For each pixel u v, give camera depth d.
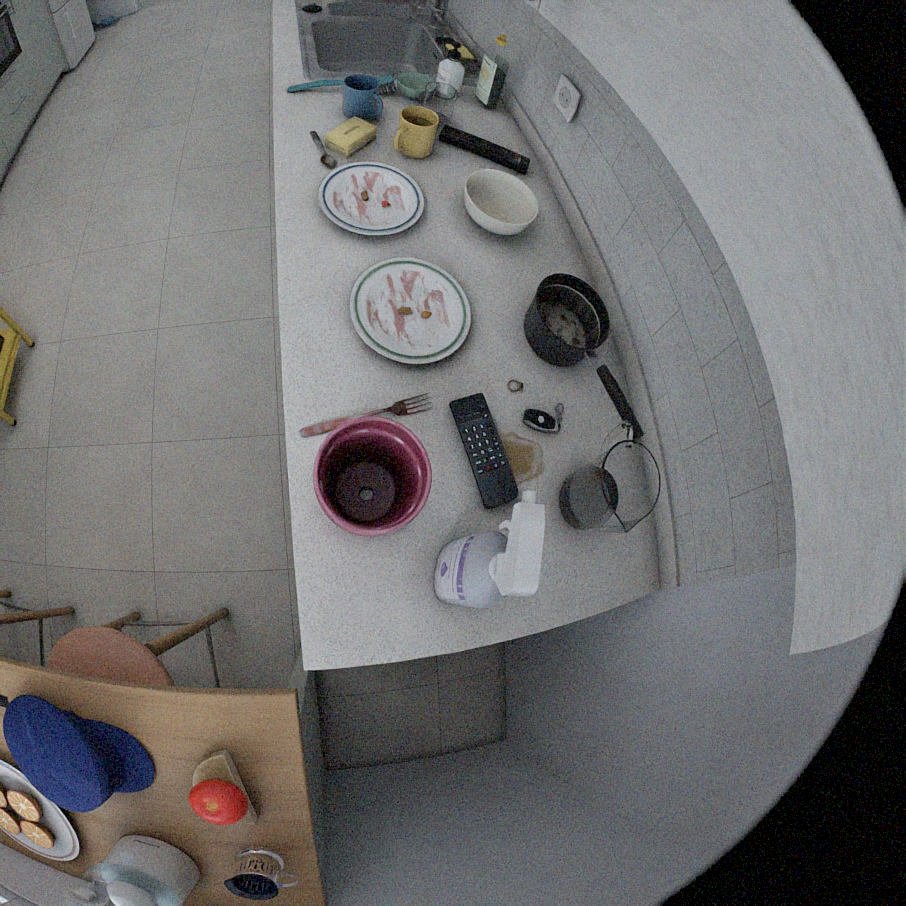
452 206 0.877
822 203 0.088
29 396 1.696
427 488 0.556
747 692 0.306
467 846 0.590
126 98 2.431
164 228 1.983
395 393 0.736
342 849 0.667
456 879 0.454
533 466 0.693
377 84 0.911
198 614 1.425
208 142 2.201
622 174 0.652
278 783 0.501
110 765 0.441
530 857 0.458
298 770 0.511
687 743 0.397
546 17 0.291
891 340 0.050
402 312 0.770
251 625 1.417
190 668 1.354
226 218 1.995
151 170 2.135
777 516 0.351
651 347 0.666
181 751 0.516
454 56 0.906
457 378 0.745
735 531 0.441
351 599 0.627
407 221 0.833
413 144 0.886
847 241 0.076
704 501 0.525
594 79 0.629
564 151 0.830
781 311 0.145
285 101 1.008
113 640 0.806
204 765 0.489
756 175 0.137
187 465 1.608
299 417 0.722
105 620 1.400
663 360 0.635
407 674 1.353
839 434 0.100
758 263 0.157
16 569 1.444
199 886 0.391
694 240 0.505
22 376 1.729
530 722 1.080
